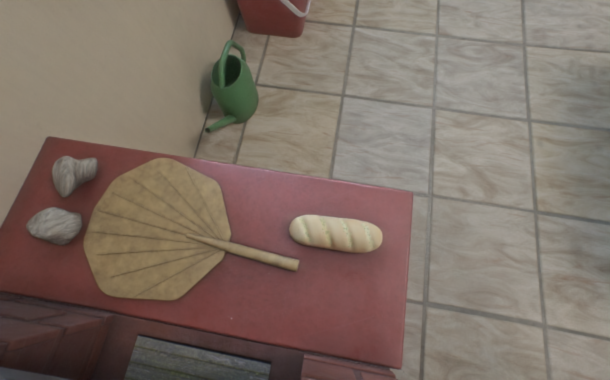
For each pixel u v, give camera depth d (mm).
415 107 1164
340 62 1239
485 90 1180
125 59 697
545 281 953
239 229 471
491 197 1043
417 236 1008
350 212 474
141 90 769
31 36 490
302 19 1218
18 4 466
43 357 329
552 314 924
